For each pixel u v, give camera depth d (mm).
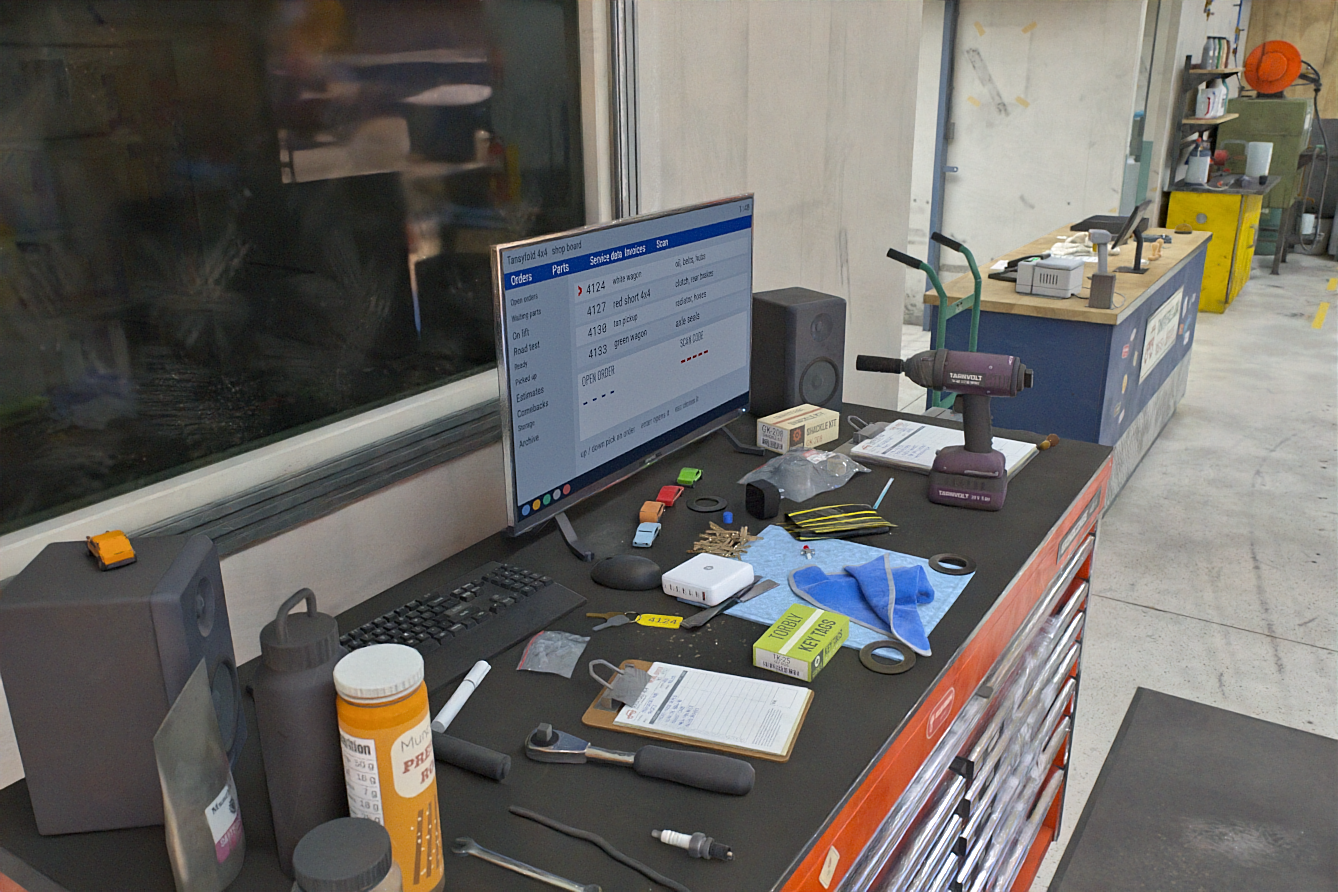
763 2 2774
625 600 1545
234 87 5416
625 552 1696
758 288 3018
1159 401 5054
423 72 4726
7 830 1091
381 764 916
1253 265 9877
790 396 2225
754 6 2741
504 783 1155
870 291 3696
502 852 1054
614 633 1456
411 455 1971
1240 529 4375
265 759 985
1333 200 10454
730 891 1002
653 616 1497
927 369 1806
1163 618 3687
